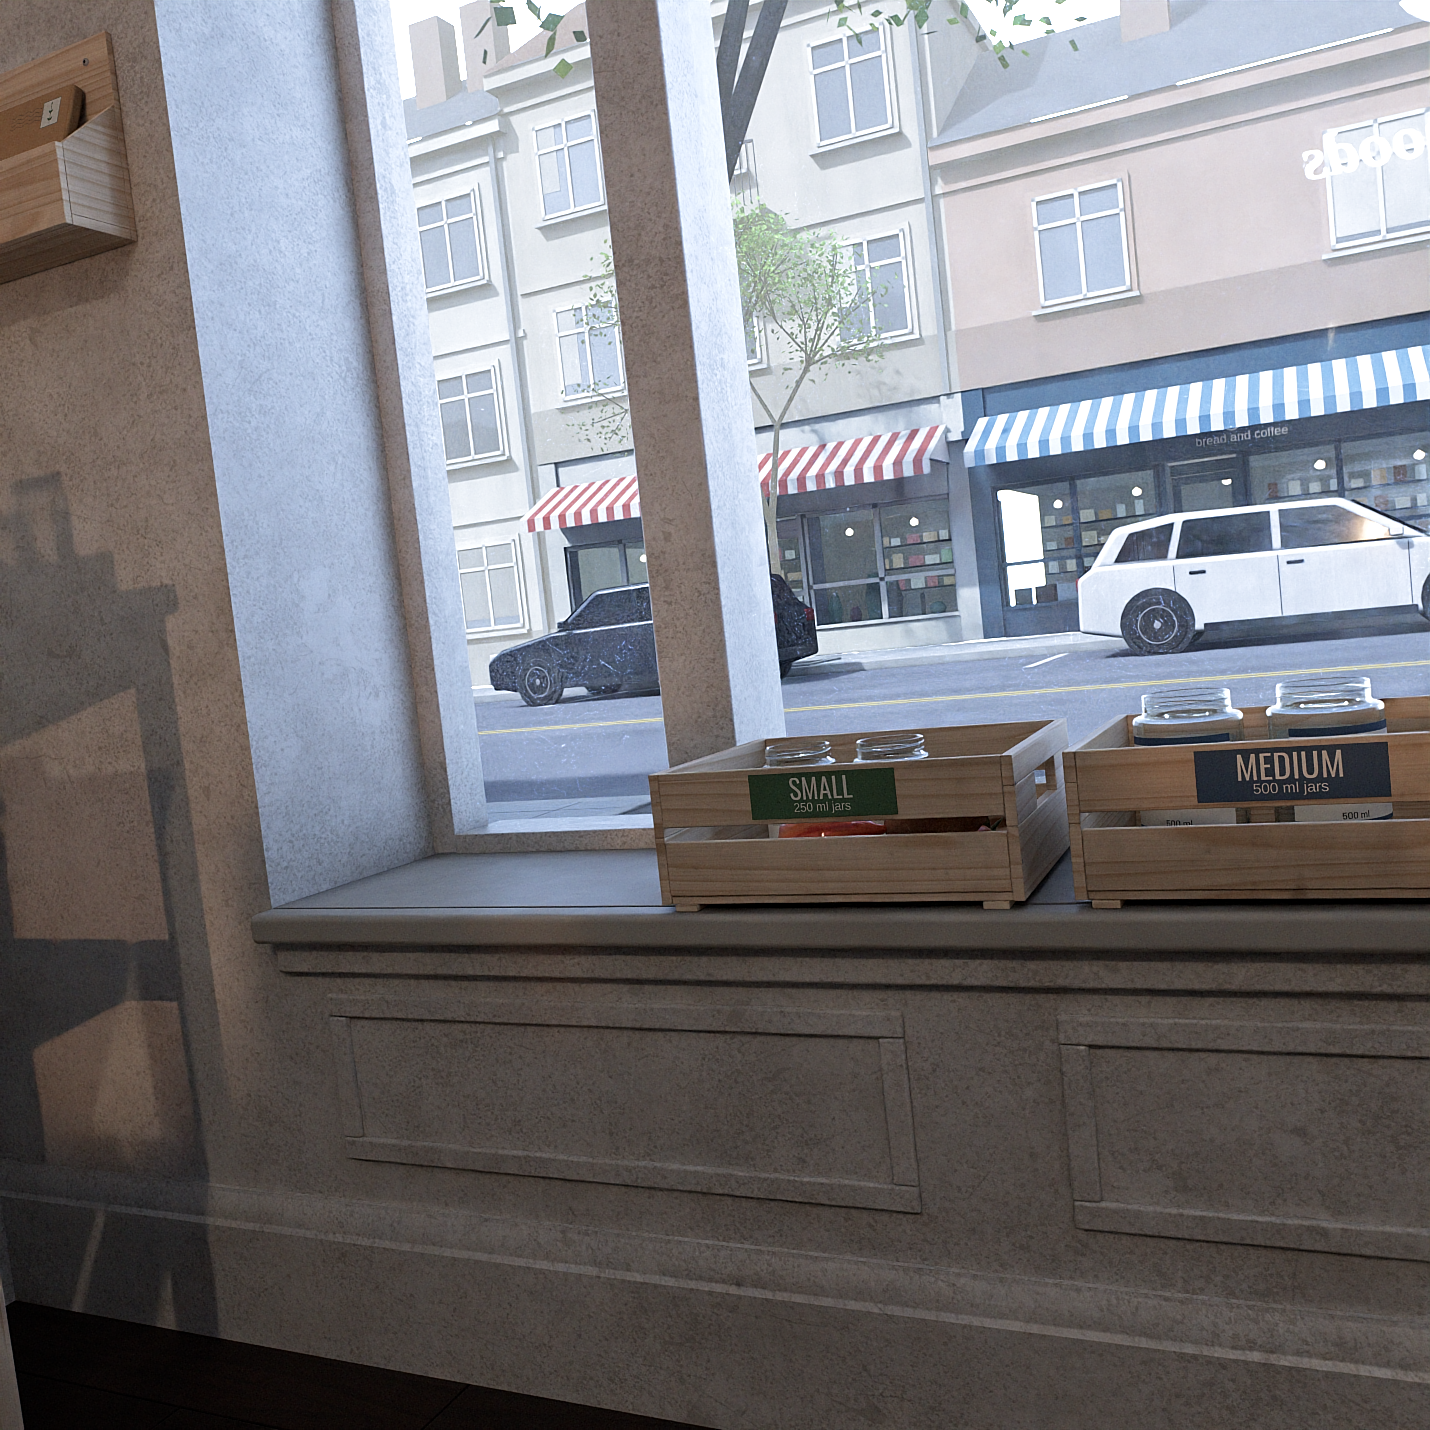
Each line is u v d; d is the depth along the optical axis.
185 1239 1.389
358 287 1.497
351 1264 1.294
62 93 1.283
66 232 1.246
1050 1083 1.000
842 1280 1.078
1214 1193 0.958
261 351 1.352
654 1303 1.150
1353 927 0.869
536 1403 1.203
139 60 1.269
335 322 1.458
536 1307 1.205
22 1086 1.501
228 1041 1.357
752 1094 1.108
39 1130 1.497
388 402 1.511
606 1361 1.178
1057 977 0.975
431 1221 1.258
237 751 1.310
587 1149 1.184
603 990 1.159
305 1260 1.320
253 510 1.327
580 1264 1.184
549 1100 1.196
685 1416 1.149
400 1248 1.266
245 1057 1.349
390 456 1.518
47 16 1.313
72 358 1.348
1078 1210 0.994
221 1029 1.360
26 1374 1.350
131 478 1.331
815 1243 1.098
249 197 1.351
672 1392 1.152
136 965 1.402
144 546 1.333
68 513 1.374
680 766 1.130
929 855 0.999
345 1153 1.306
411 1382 1.260
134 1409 1.263
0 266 1.323
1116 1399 0.986
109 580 1.359
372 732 1.467
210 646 1.310
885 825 1.067
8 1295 1.512
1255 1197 0.946
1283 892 0.898
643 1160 1.161
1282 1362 0.934
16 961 1.483
